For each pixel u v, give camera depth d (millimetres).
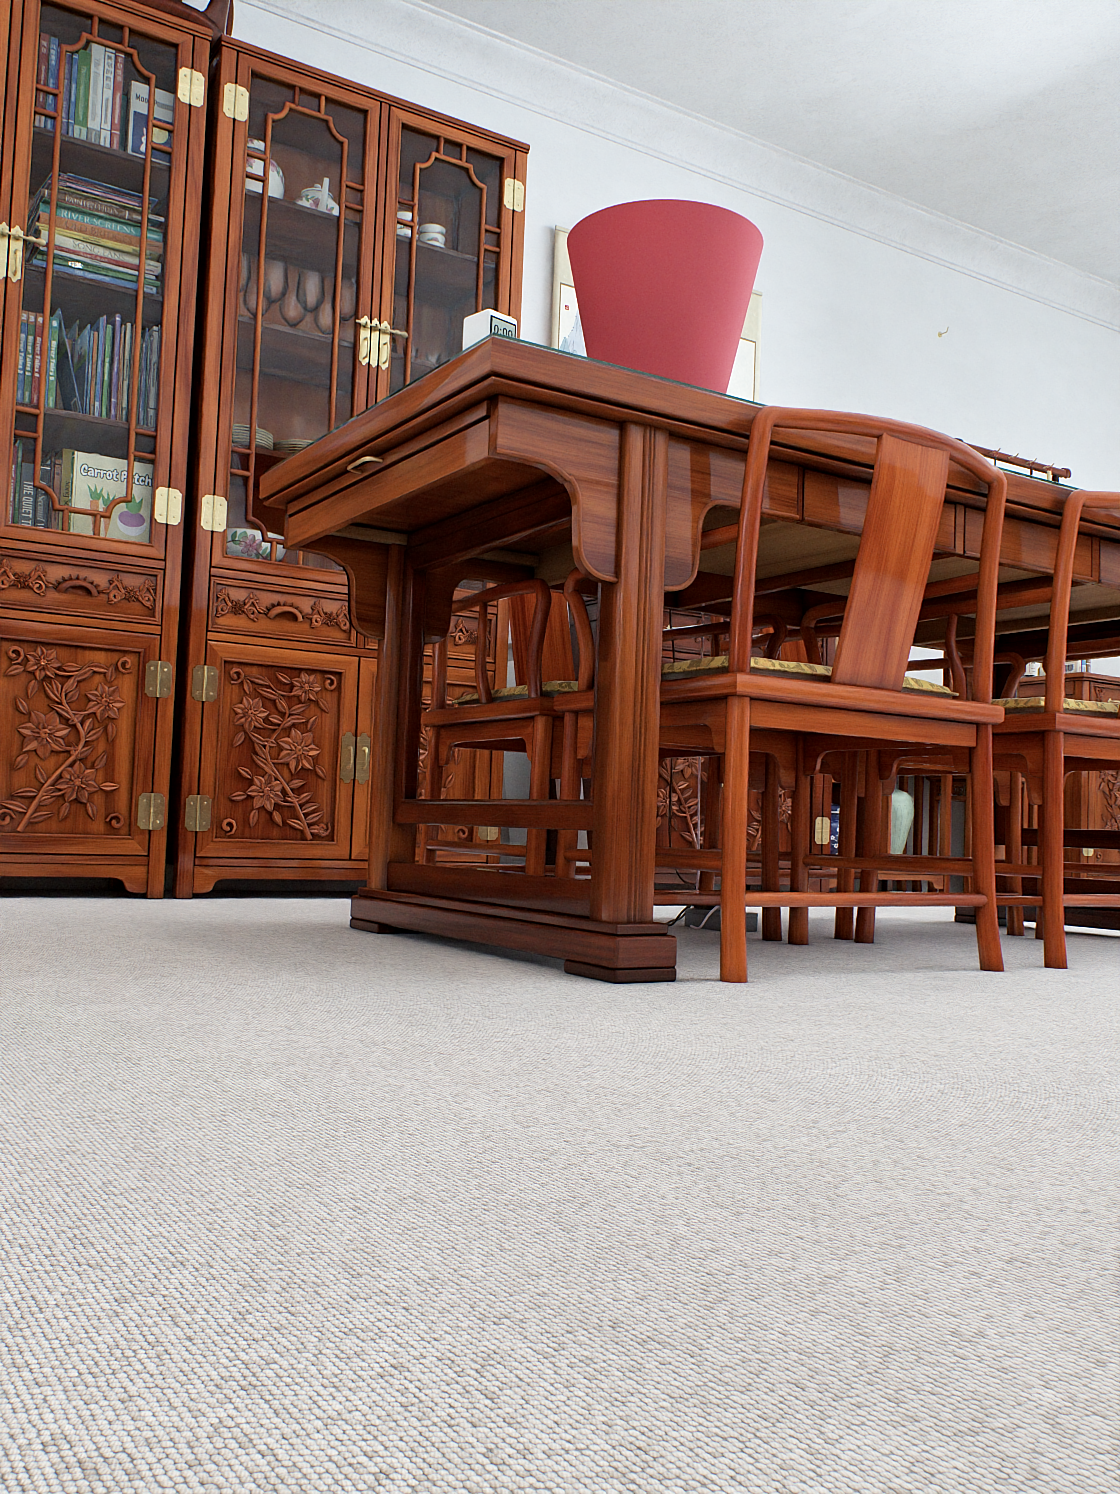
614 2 3809
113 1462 409
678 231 2486
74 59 3075
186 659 3153
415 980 1687
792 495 1984
